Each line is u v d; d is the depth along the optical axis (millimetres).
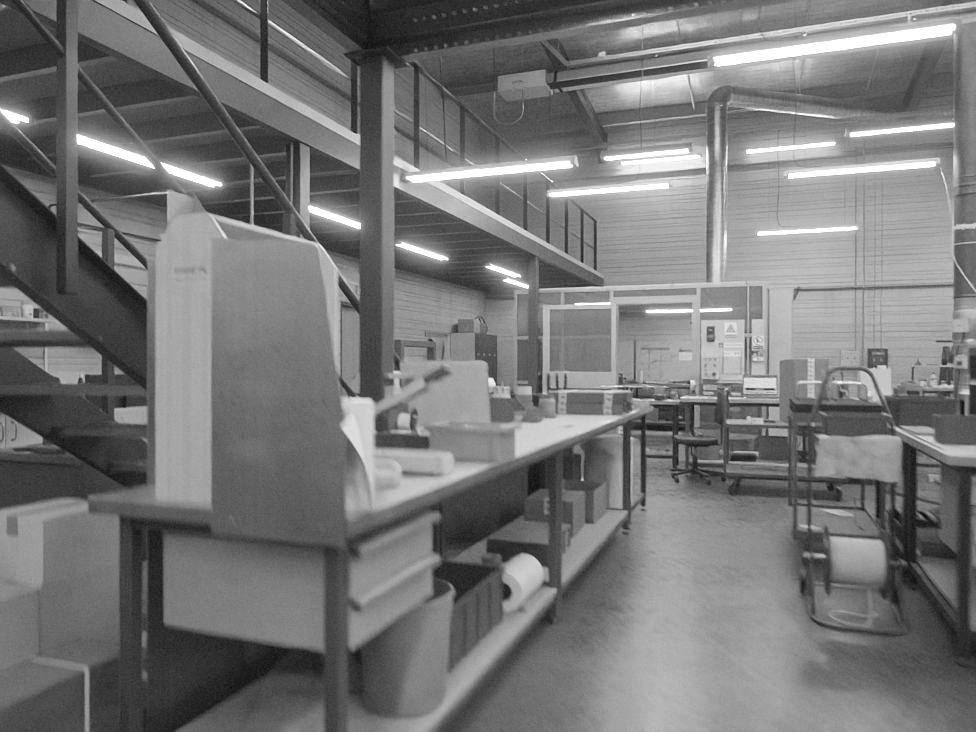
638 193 14549
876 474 3404
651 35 11494
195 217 1777
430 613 2165
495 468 2490
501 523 5003
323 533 1612
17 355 2989
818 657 3046
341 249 10162
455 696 2304
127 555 1879
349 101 10484
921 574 3735
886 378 7615
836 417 3527
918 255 12849
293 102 4986
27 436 5293
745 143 13846
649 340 14474
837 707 2601
